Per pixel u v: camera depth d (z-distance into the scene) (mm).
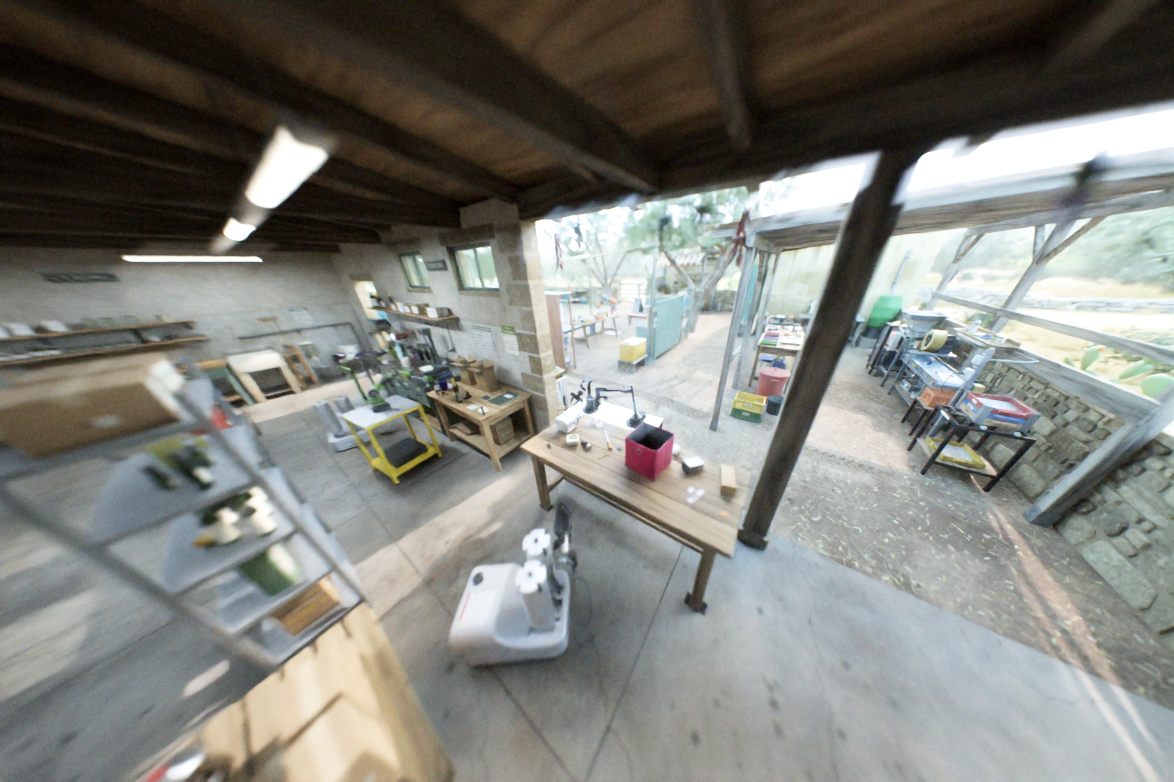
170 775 1045
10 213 2070
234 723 1315
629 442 1851
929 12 800
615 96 1196
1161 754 1233
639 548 2205
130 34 905
